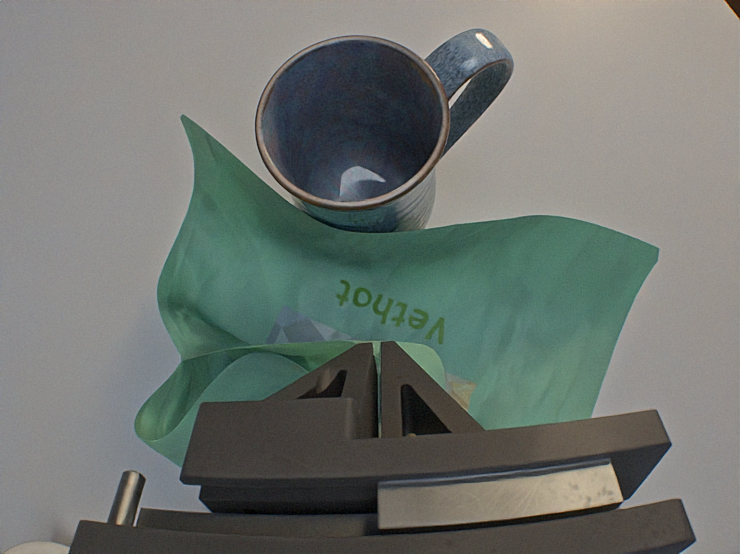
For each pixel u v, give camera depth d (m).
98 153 0.304
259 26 0.314
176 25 0.317
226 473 0.071
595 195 0.292
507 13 0.311
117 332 0.287
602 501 0.064
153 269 0.292
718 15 0.311
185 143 0.303
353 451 0.073
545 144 0.297
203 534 0.063
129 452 0.276
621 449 0.068
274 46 0.311
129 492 0.074
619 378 0.276
